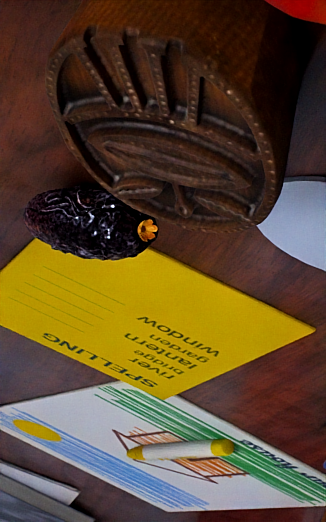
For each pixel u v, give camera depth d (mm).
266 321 493
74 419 706
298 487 682
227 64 288
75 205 430
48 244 447
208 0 290
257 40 298
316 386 543
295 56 323
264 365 541
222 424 627
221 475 710
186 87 300
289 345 512
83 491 864
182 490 768
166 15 285
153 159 329
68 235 431
